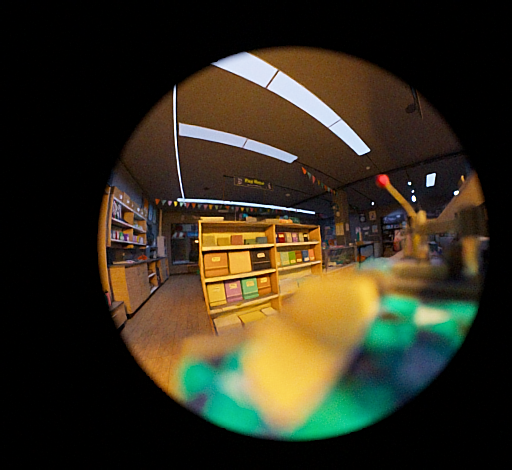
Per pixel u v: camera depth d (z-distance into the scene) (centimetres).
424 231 28.1
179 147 174.9
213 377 9.8
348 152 254.7
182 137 155.5
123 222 147.0
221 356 13.5
